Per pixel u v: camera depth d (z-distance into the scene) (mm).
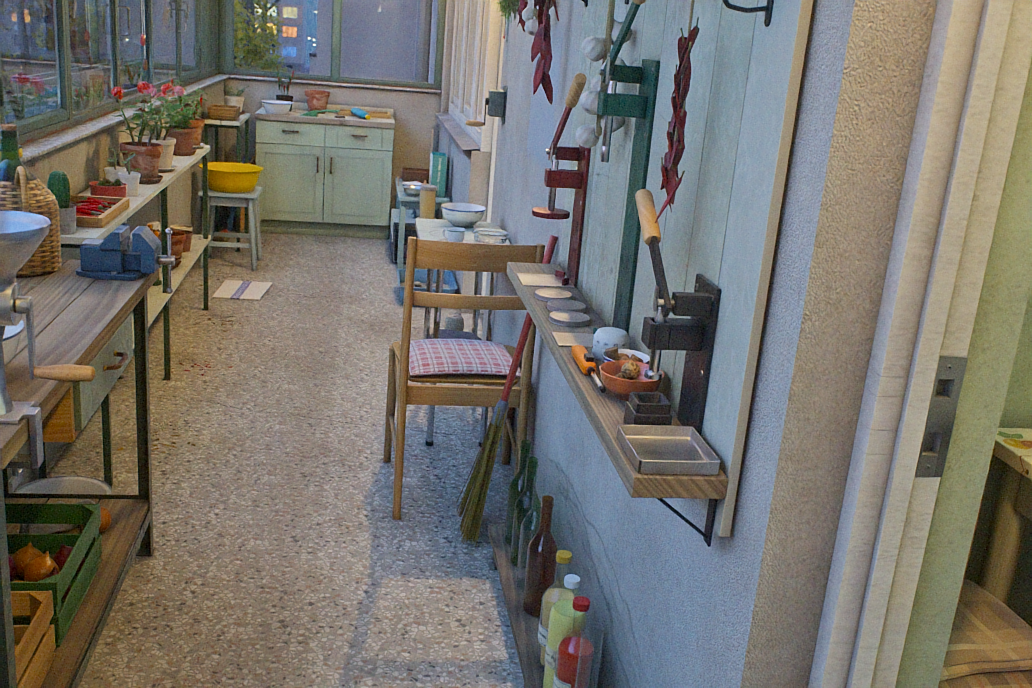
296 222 7030
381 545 2956
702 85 1623
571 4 2796
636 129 1974
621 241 2087
